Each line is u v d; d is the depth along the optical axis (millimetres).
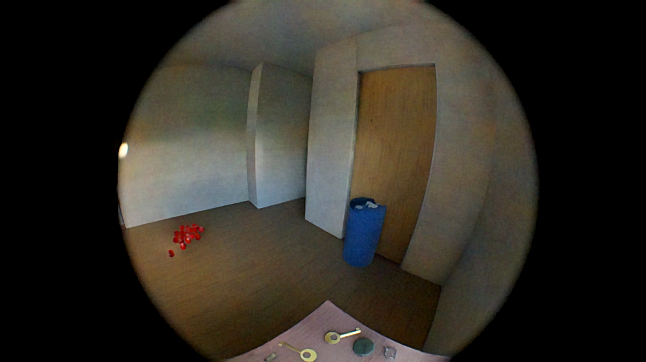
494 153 639
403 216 1334
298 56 1735
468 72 605
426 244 1136
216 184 2224
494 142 631
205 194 2096
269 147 2369
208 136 1915
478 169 770
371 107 1358
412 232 1286
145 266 597
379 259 1498
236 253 1357
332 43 1382
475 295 374
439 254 1051
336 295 1045
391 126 1268
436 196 1042
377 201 1507
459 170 882
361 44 1156
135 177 978
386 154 1358
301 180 3097
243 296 892
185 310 528
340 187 1723
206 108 1735
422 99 1012
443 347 286
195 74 1337
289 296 991
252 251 1443
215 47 1049
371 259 1395
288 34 1169
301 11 771
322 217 2020
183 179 1740
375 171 1469
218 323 583
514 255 208
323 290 1089
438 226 1051
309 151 1981
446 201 987
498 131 543
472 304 349
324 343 215
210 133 1927
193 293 721
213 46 1007
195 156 1829
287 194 2910
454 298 602
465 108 740
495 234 446
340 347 206
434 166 1020
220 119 1983
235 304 797
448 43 598
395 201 1372
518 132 269
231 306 767
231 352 402
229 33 874
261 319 740
